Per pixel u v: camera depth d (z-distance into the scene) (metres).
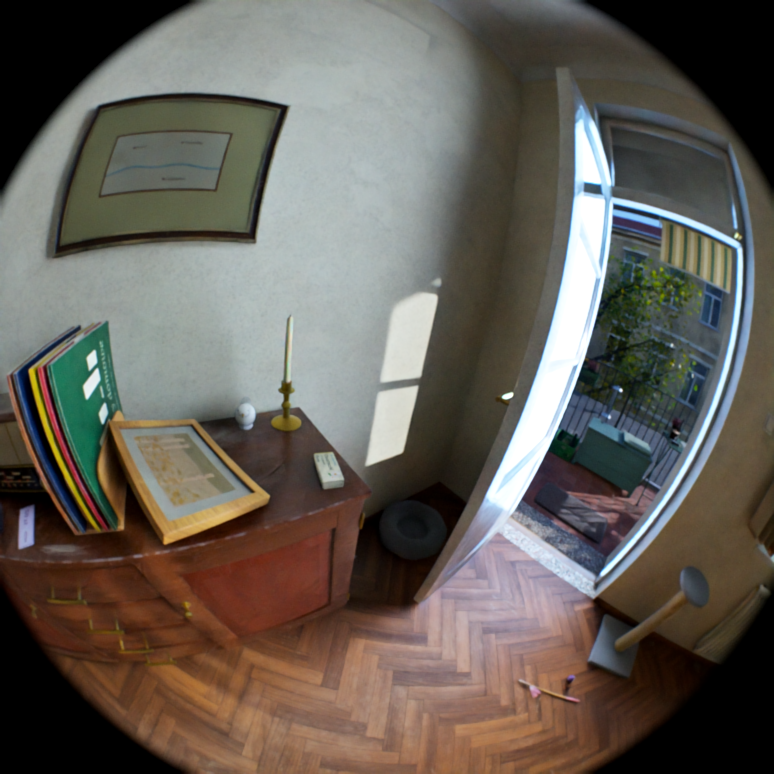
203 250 0.505
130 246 0.367
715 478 0.478
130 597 0.246
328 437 1.028
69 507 0.181
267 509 0.453
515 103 0.826
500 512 1.159
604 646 0.580
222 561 0.385
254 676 0.505
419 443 1.464
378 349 1.010
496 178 1.008
